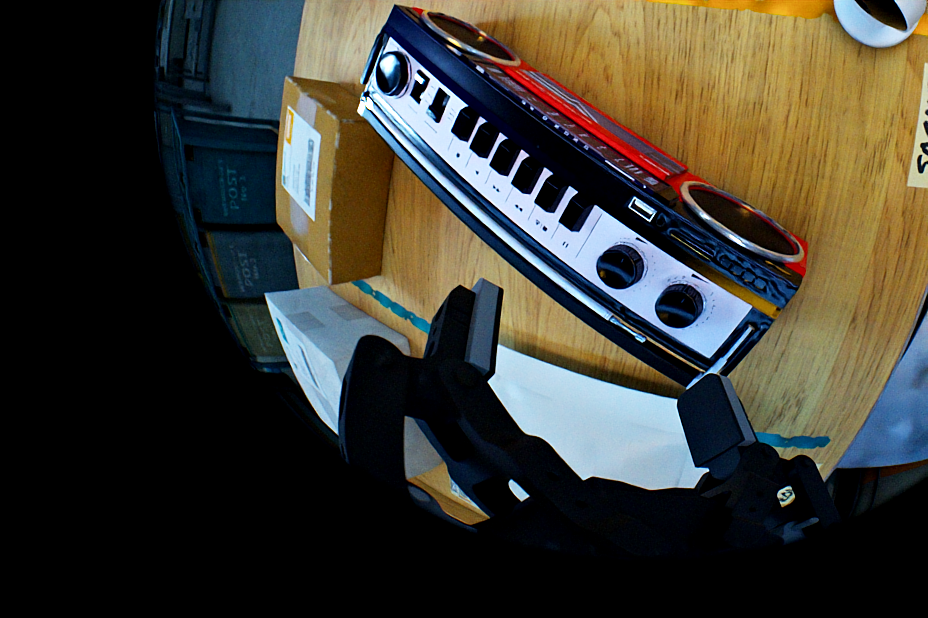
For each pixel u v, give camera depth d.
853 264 0.320
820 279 0.327
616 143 0.316
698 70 0.375
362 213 0.432
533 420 0.331
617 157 0.298
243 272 1.162
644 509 0.064
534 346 0.397
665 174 0.306
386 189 0.465
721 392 0.133
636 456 0.298
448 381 0.076
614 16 0.402
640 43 0.392
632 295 0.262
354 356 0.063
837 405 0.302
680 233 0.260
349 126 0.403
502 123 0.303
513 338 0.405
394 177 0.470
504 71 0.344
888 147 0.322
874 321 0.306
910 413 0.345
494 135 0.298
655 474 0.298
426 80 0.323
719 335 0.243
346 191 0.407
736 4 0.370
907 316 0.297
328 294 0.489
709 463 0.111
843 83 0.339
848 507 0.553
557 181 0.280
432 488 0.439
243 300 1.135
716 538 0.051
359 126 0.415
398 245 0.463
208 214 1.010
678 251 0.258
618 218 0.270
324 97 0.431
